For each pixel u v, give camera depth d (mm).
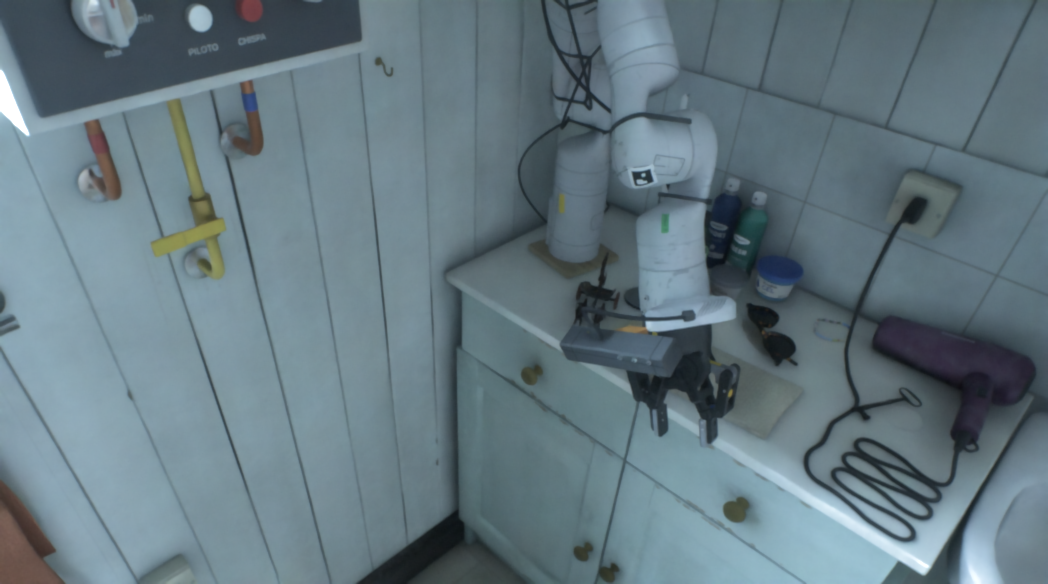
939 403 977
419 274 1193
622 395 1041
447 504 1675
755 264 1242
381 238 1089
